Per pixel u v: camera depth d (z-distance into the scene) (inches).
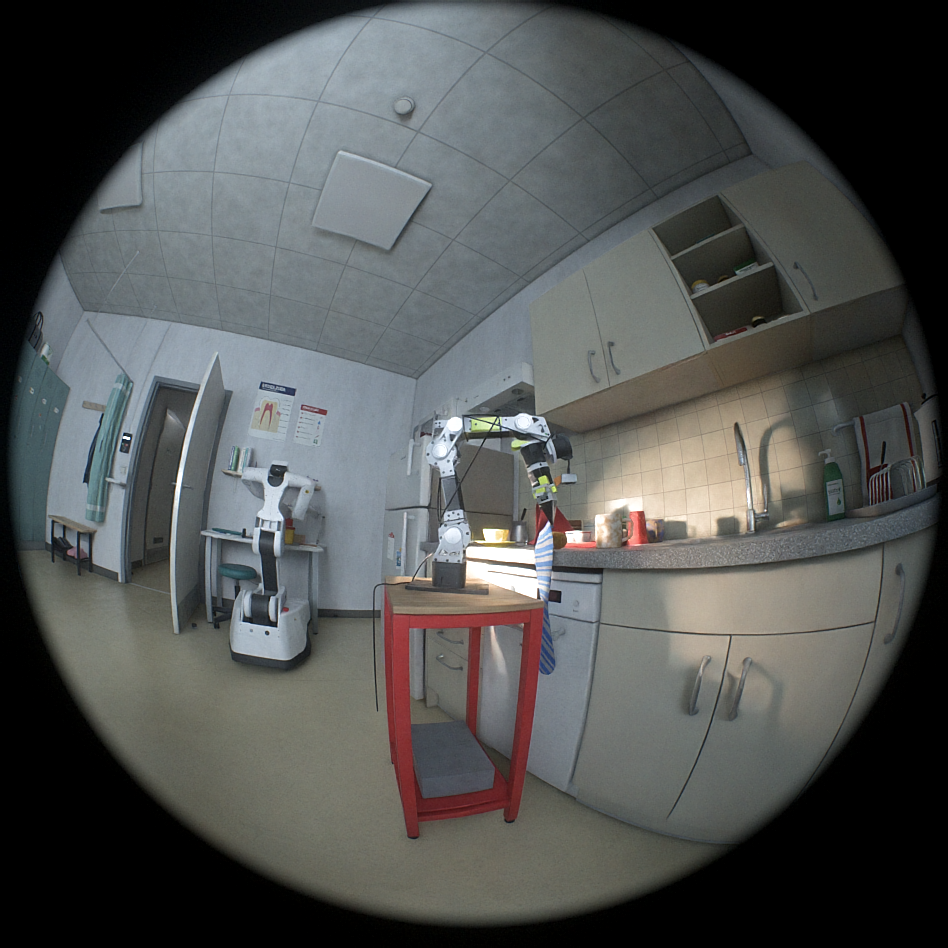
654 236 33.20
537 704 26.84
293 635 53.83
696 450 38.14
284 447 102.97
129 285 44.45
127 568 53.09
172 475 116.73
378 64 15.65
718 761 9.46
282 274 70.07
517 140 36.07
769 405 28.08
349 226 56.62
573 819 15.48
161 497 102.52
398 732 17.43
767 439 28.22
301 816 11.81
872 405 12.78
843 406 17.37
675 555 19.13
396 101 25.35
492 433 33.54
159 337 70.27
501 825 15.92
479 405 63.28
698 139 22.64
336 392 119.27
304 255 64.77
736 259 26.35
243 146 24.52
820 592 9.15
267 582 62.67
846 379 16.54
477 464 66.56
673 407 42.33
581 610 26.13
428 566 54.28
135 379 63.16
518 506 70.28
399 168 42.95
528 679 22.01
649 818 11.11
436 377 124.32
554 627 28.38
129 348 60.06
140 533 77.53
